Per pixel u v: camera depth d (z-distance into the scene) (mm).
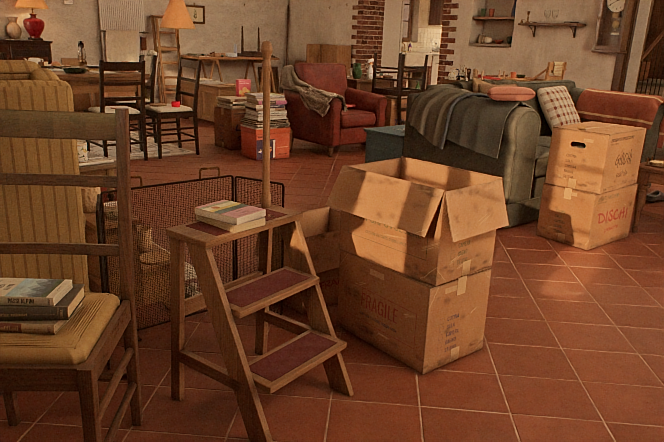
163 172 5340
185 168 5528
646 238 3994
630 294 3084
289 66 6524
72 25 8768
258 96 5931
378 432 1933
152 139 6860
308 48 10318
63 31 8712
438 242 2125
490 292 3041
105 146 5512
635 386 2253
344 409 2045
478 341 2450
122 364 1730
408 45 13149
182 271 1912
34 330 1486
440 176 2502
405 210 2144
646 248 3795
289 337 2514
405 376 2258
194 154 6168
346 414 2018
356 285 2492
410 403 2092
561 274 3316
